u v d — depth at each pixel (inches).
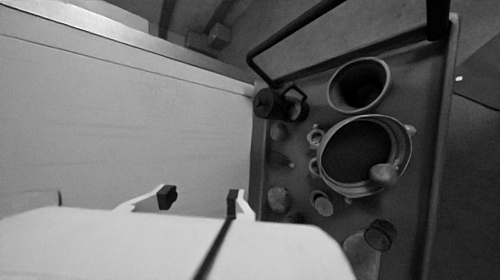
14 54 11.14
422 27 10.91
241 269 2.60
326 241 3.15
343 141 12.44
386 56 13.31
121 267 2.57
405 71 12.34
